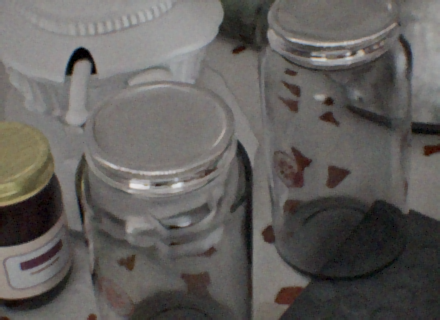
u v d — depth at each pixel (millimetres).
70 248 697
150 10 716
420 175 809
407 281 710
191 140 526
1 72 925
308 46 592
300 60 601
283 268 729
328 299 698
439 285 706
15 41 716
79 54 851
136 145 523
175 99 556
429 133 849
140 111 548
